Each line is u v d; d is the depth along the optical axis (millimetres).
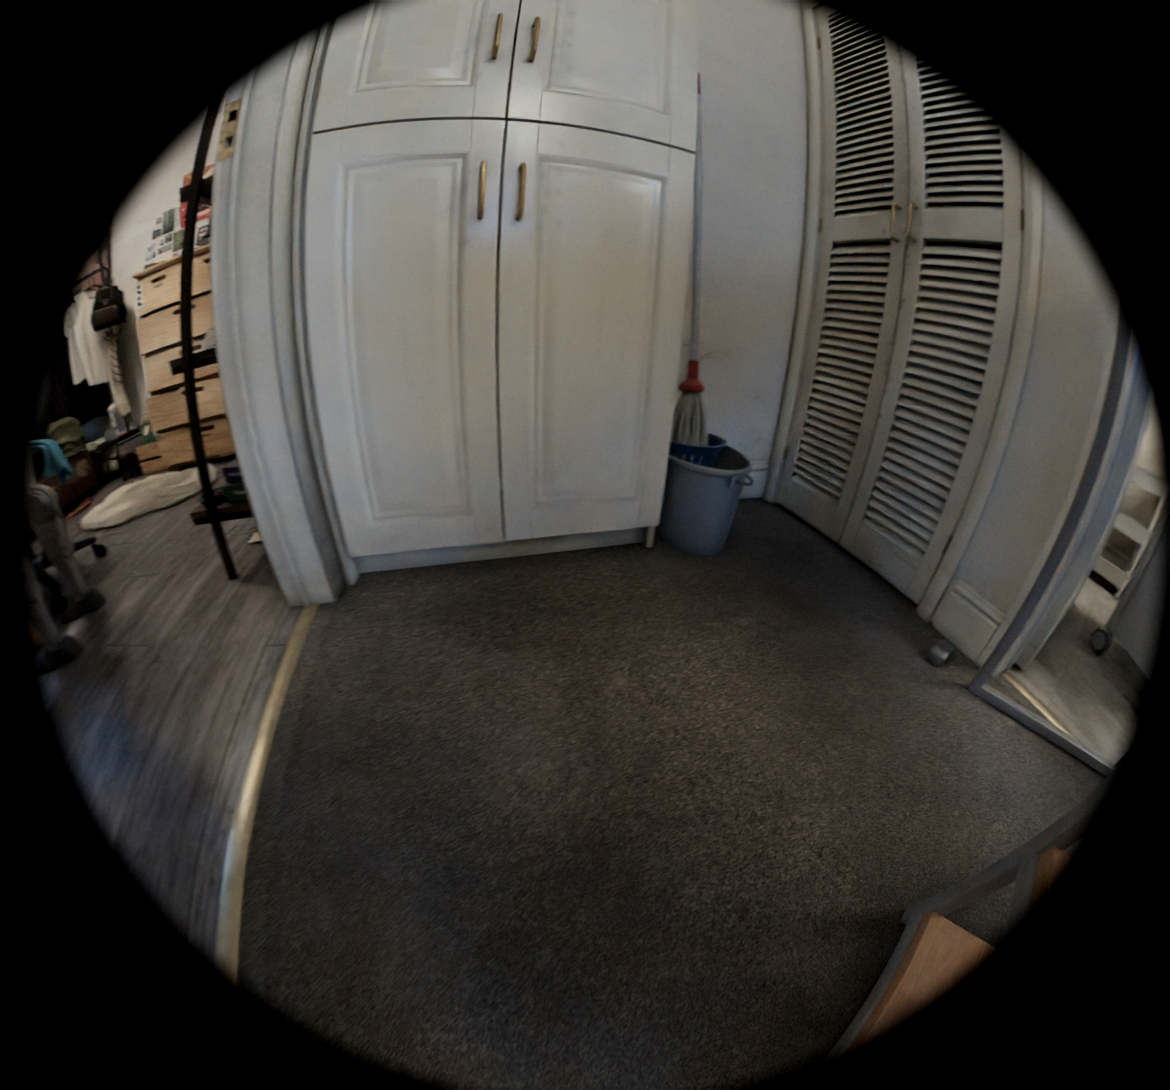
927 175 492
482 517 829
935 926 189
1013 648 528
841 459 1045
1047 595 456
